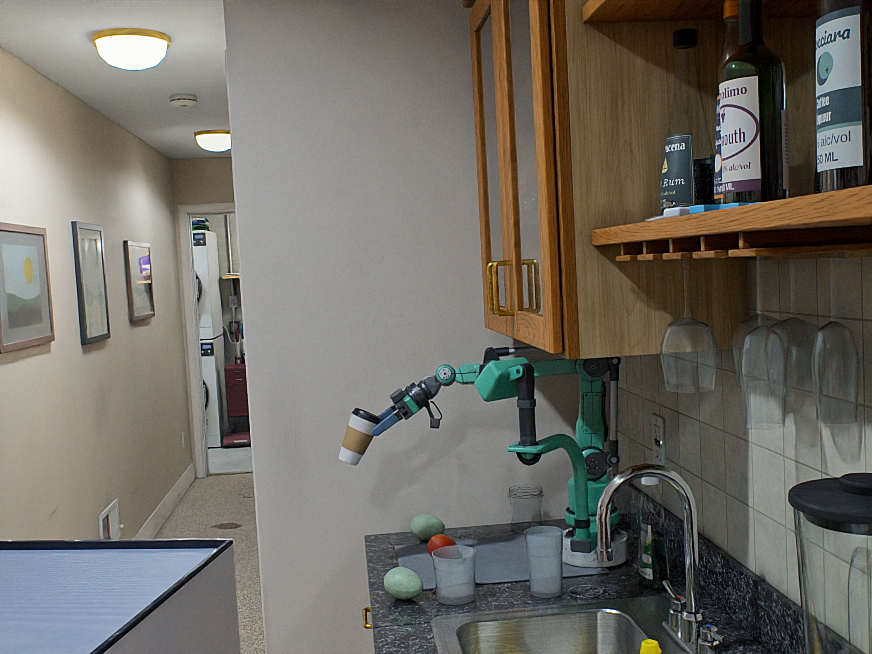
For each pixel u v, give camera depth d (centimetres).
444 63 215.3
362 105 213.8
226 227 897.6
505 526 218.6
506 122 171.3
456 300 219.1
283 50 211.1
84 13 311.5
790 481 135.5
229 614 183.7
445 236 217.8
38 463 362.3
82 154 452.9
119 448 490.7
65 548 191.7
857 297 115.0
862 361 114.8
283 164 212.7
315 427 217.3
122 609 154.9
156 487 577.2
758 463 145.8
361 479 219.3
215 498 643.3
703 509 170.0
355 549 220.2
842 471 121.0
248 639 390.6
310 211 214.1
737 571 153.5
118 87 432.3
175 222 700.9
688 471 176.4
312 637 220.4
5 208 343.0
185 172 699.4
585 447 187.6
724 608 159.9
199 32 343.3
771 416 140.4
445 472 221.4
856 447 117.3
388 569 191.9
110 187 505.4
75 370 419.4
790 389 133.9
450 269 218.4
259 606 428.9
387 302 217.3
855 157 87.1
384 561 197.3
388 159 215.2
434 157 216.4
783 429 136.8
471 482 222.2
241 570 482.8
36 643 142.1
